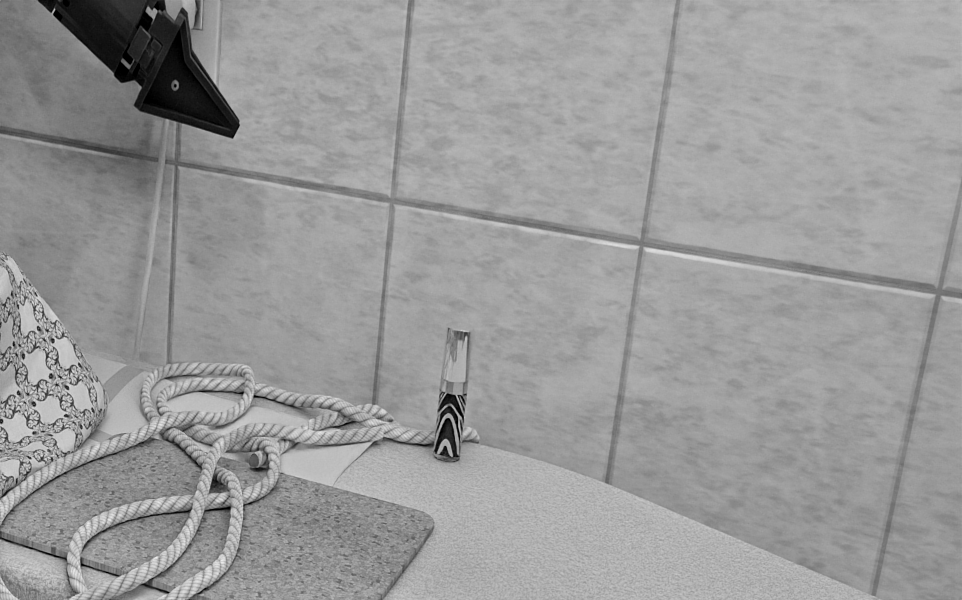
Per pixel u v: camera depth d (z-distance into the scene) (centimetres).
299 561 89.9
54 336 104.7
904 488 103.9
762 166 102.8
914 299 100.6
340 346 121.2
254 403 115.6
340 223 118.5
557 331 112.4
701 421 109.1
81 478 99.1
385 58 113.3
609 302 110.0
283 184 119.9
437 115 112.5
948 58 96.2
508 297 113.5
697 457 109.9
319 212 119.1
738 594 90.6
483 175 112.0
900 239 100.0
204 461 98.6
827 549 107.3
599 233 109.1
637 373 110.4
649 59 104.5
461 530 96.6
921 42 96.6
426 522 96.1
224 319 125.7
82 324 132.7
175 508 94.7
